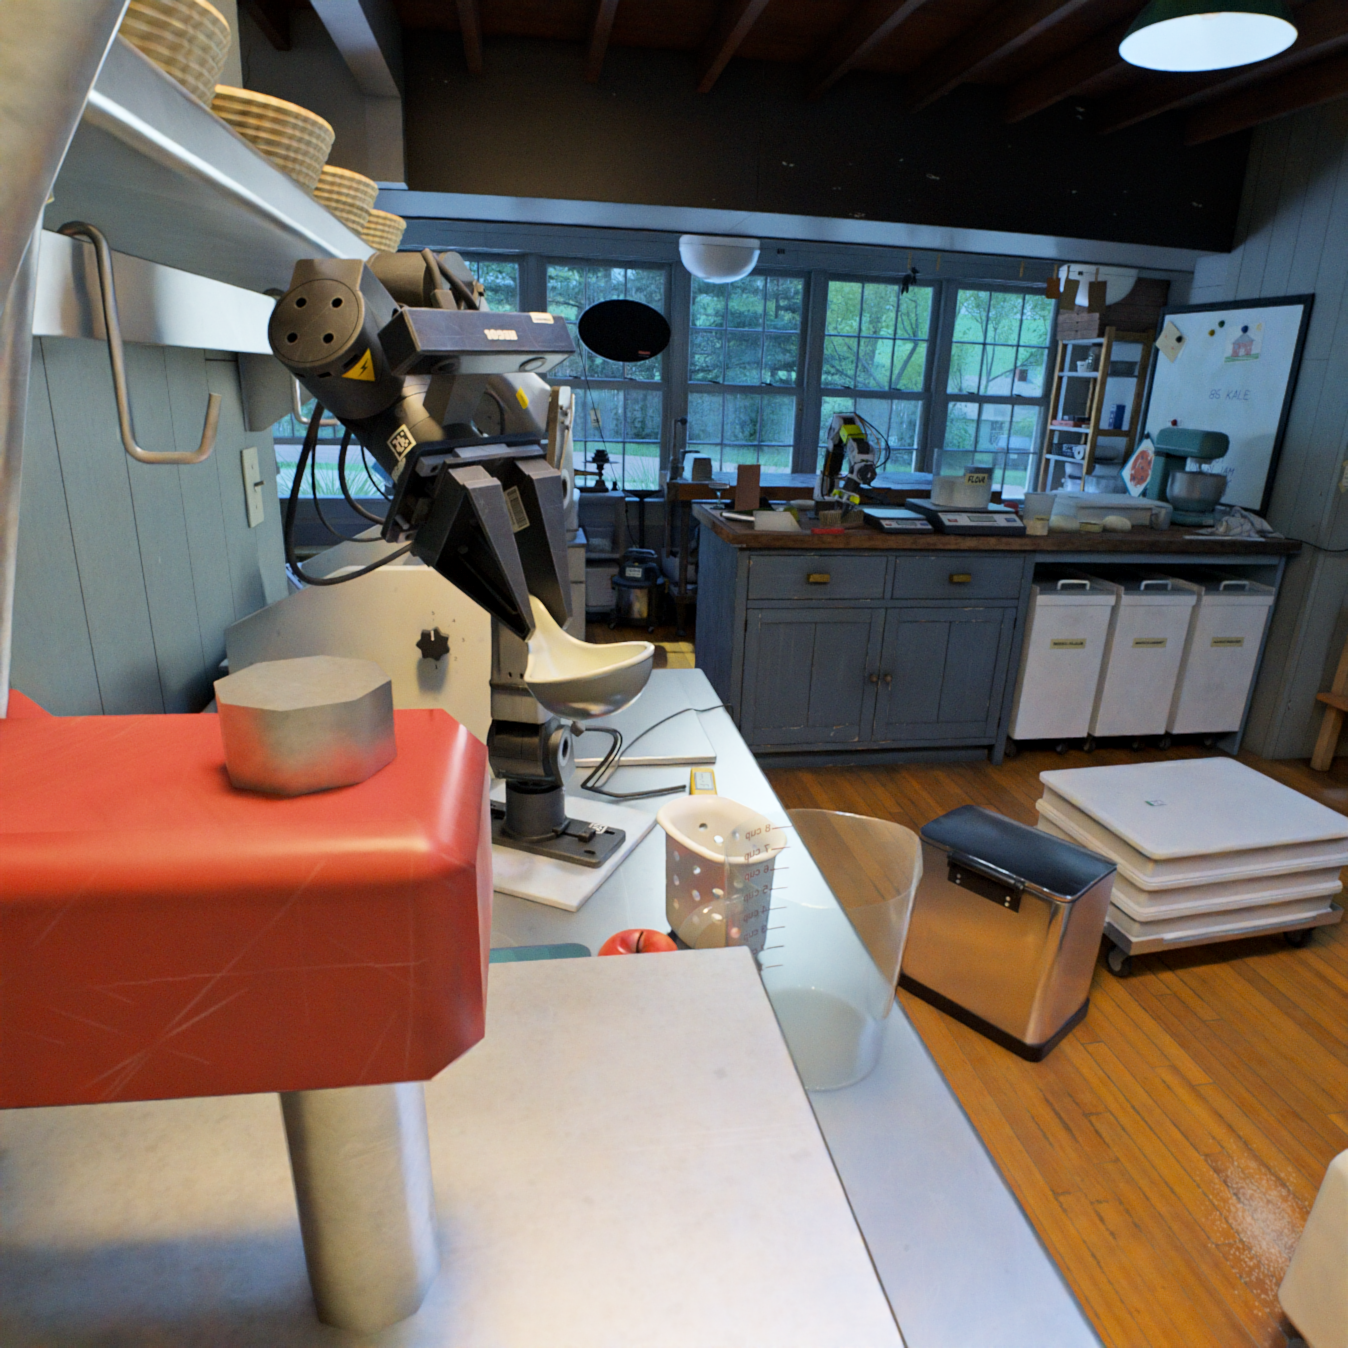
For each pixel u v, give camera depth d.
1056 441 5.796
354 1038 0.187
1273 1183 1.623
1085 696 3.428
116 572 0.876
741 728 3.247
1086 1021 2.058
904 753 3.450
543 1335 0.252
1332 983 2.207
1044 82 3.111
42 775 0.198
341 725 0.194
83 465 0.810
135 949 0.172
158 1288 0.259
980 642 3.297
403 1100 0.236
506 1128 0.325
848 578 3.125
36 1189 0.289
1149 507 3.568
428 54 3.033
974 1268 0.512
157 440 0.979
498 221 3.772
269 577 1.410
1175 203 3.612
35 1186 0.290
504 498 0.527
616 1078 0.351
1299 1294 1.261
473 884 0.192
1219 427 3.818
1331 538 3.325
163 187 0.376
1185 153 3.551
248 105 0.634
